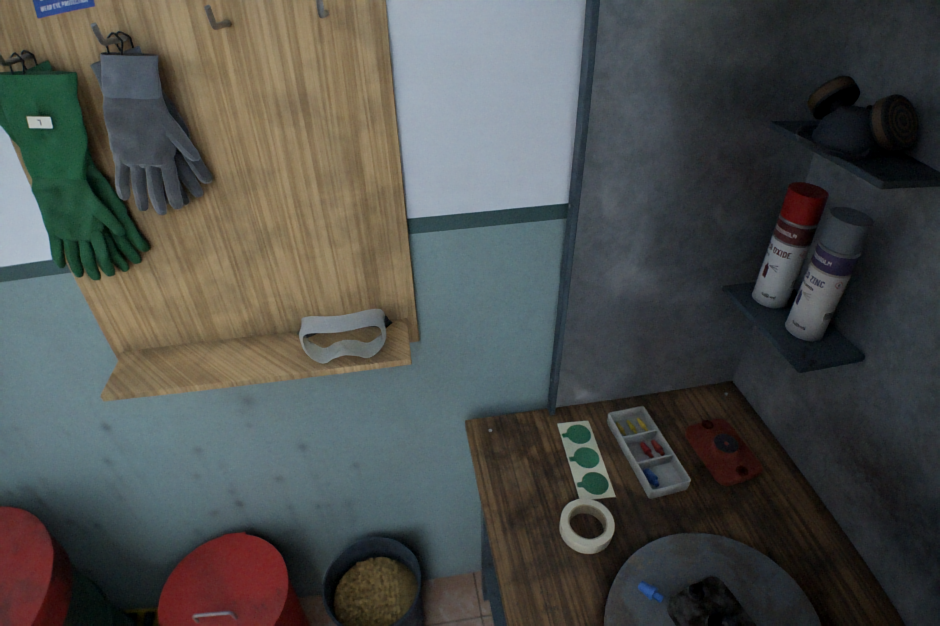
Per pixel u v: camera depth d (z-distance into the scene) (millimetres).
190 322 890
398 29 690
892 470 753
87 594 1020
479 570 1630
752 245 959
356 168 778
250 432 1098
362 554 1386
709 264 969
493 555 875
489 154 818
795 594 739
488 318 1017
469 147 806
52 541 945
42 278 809
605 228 883
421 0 672
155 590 1438
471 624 1498
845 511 860
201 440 1090
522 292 992
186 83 666
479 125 788
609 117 767
